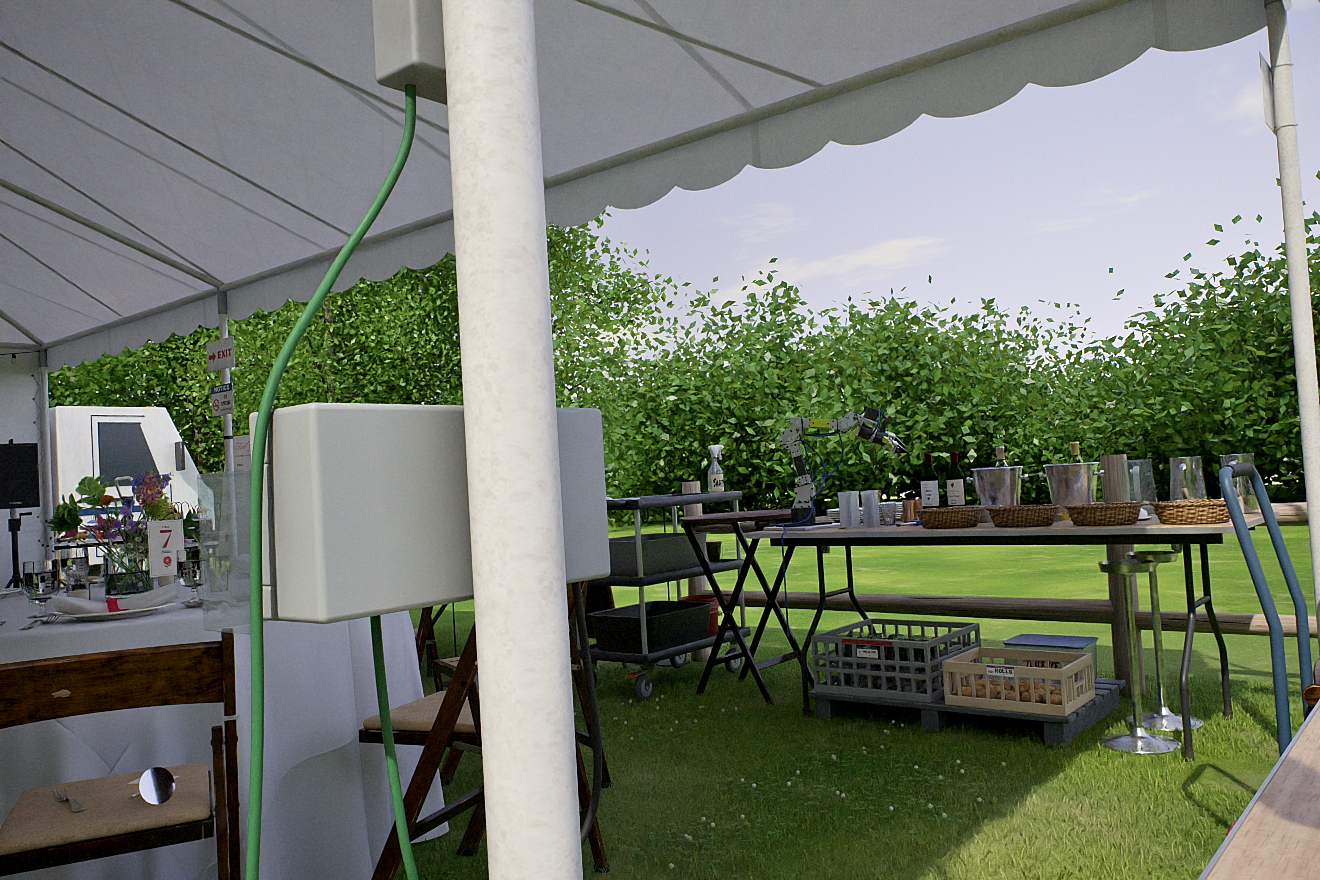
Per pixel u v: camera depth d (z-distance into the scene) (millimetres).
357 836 2626
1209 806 2880
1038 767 3283
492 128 551
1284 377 14766
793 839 2819
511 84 556
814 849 2713
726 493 5188
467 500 577
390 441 540
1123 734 3575
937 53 3605
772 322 19968
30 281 7361
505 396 546
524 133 559
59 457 11501
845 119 3910
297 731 2566
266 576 534
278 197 5519
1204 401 15596
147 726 2299
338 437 516
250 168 5258
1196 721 3725
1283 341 15303
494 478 545
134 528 2844
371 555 526
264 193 5499
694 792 3291
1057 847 2647
